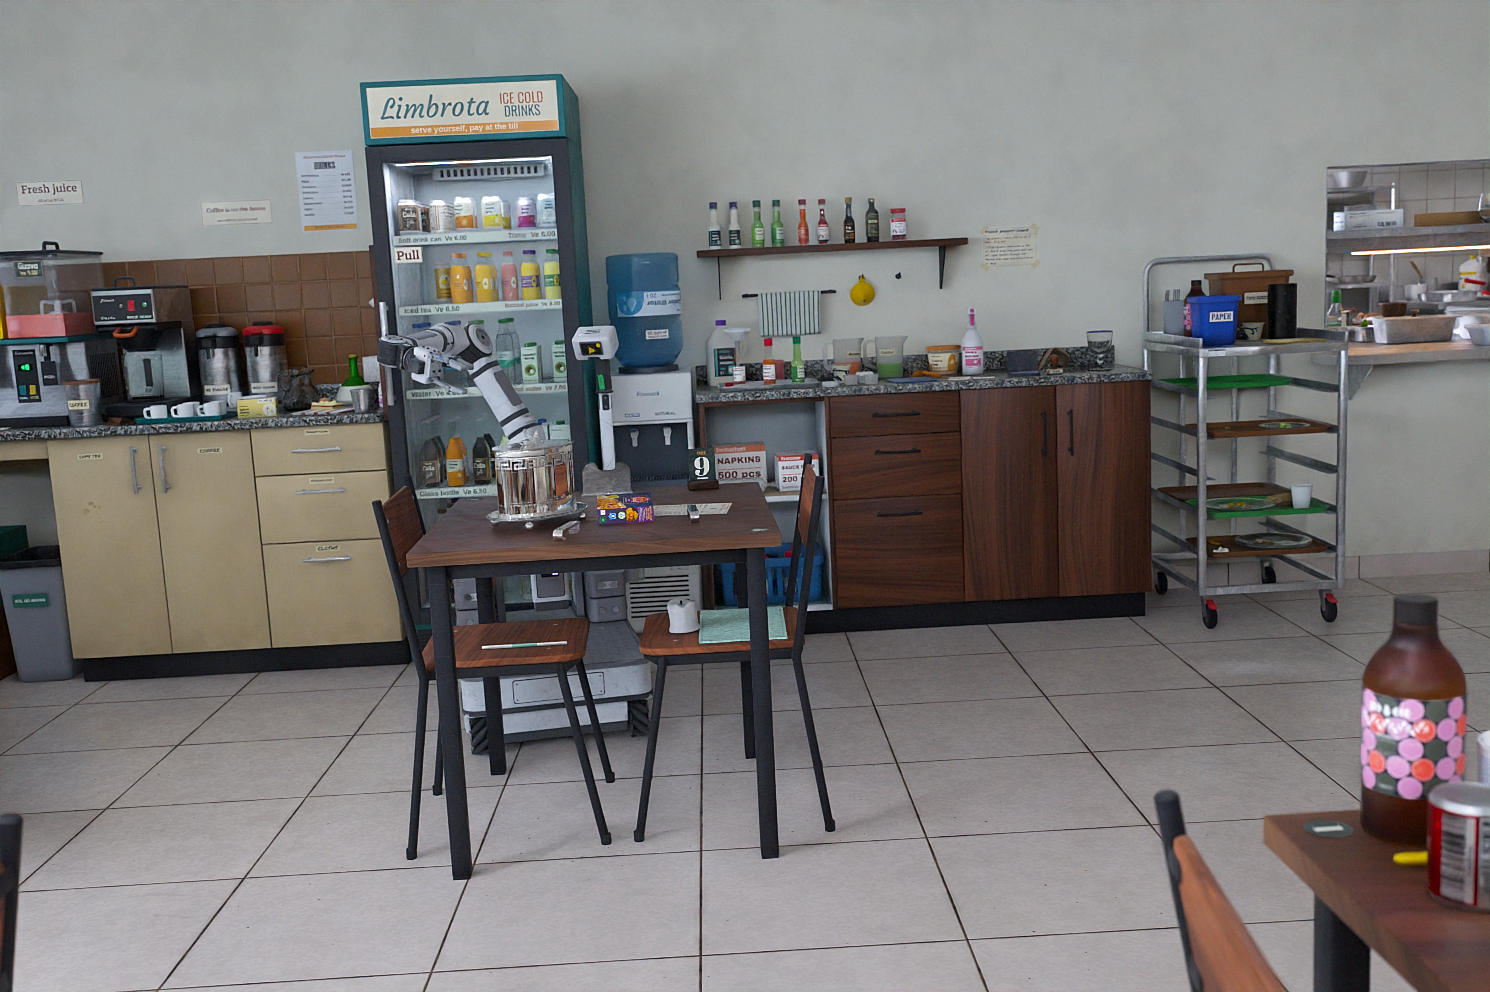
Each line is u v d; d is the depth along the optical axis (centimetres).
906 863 319.9
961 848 326.7
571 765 395.7
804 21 535.6
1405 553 573.2
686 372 518.4
